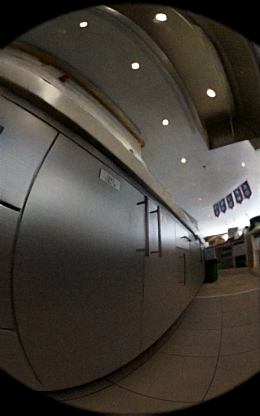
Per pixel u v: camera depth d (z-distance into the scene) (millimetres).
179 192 4160
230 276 2010
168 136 2232
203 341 341
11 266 133
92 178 308
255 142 1214
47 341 106
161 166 3073
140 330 306
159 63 901
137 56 856
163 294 483
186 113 1674
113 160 390
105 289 260
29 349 67
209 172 3083
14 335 65
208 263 2050
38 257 166
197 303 983
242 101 939
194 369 152
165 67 947
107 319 232
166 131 2127
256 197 4249
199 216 6178
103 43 608
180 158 2759
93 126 308
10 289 116
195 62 747
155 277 455
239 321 386
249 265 1744
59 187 228
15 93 122
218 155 2471
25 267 142
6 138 133
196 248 1386
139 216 453
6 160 138
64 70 755
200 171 3097
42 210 191
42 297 146
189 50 582
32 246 162
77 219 250
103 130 343
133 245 387
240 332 272
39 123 194
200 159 2699
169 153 2653
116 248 325
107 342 200
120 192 392
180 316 750
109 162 378
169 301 521
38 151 195
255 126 1105
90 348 160
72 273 209
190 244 1105
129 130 1822
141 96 1509
